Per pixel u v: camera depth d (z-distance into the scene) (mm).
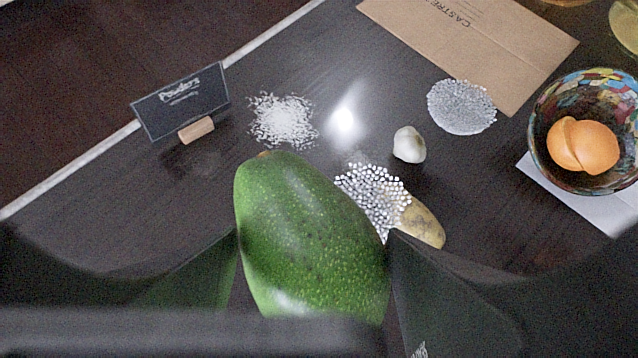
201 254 109
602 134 484
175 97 467
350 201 156
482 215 507
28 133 1525
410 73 601
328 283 136
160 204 488
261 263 144
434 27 640
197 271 106
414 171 529
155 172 506
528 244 493
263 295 146
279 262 140
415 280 117
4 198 1409
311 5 1905
